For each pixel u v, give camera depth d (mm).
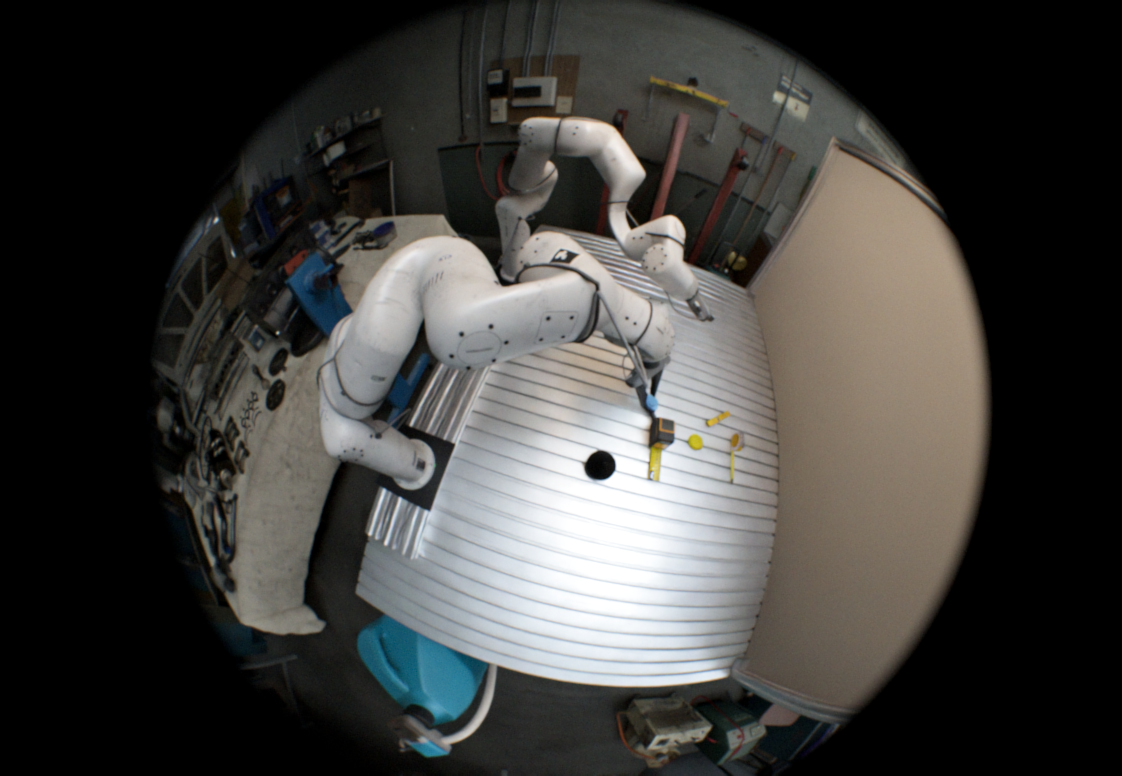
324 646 627
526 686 824
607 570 550
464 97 866
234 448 433
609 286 240
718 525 609
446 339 193
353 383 238
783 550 530
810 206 527
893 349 270
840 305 475
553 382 748
